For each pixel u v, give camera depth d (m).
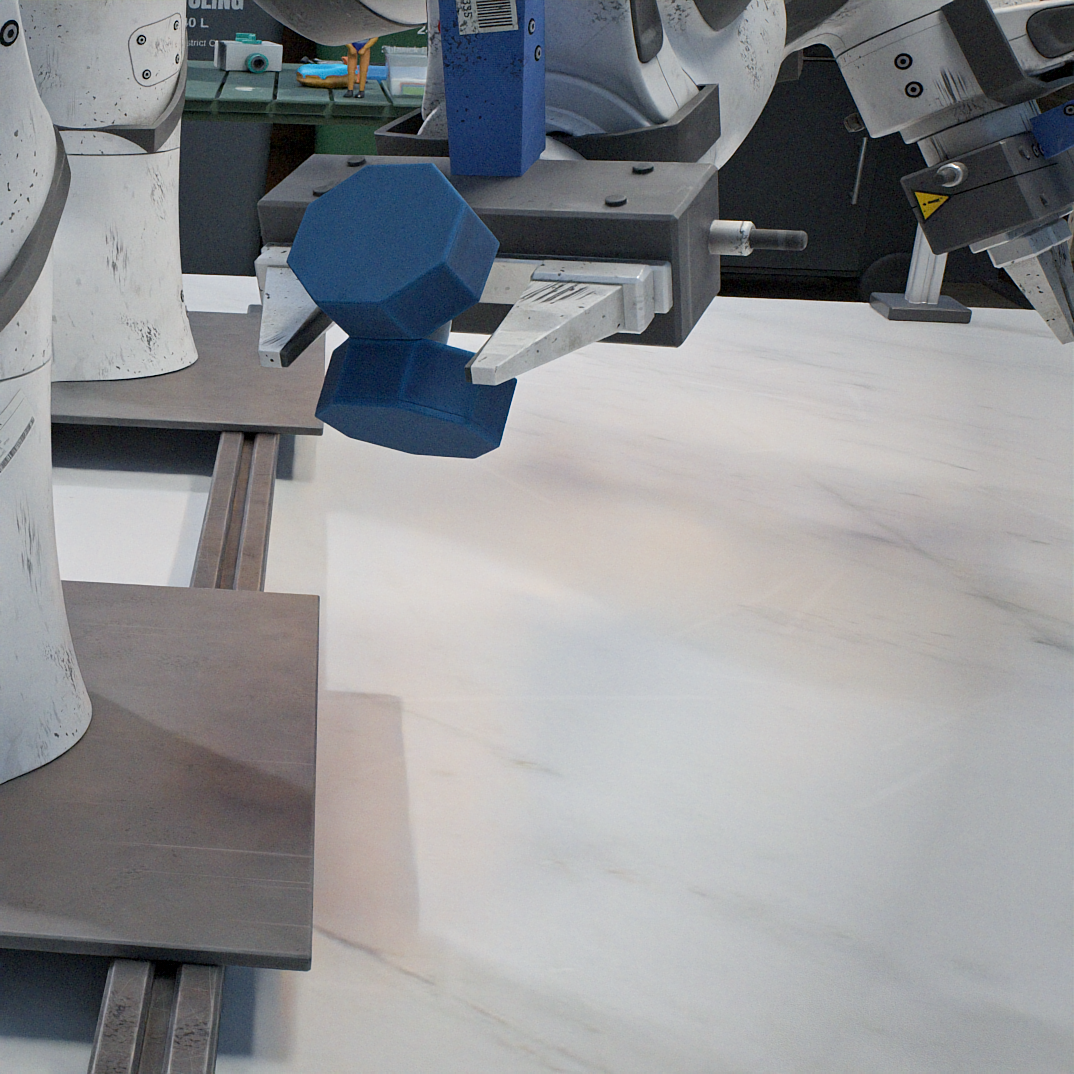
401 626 0.870
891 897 0.642
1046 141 0.919
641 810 0.700
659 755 0.745
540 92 0.603
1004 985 0.592
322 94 3.038
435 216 0.544
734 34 0.680
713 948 0.609
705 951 0.607
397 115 2.978
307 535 0.989
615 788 0.716
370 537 0.988
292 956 0.535
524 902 0.634
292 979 0.586
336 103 2.944
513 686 0.807
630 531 1.007
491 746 0.749
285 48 5.467
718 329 1.484
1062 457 1.160
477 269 0.550
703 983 0.589
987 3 0.888
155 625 0.770
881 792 0.718
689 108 0.627
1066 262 0.954
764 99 0.709
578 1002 0.577
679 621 0.883
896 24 0.912
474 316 0.608
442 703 0.788
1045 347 1.448
